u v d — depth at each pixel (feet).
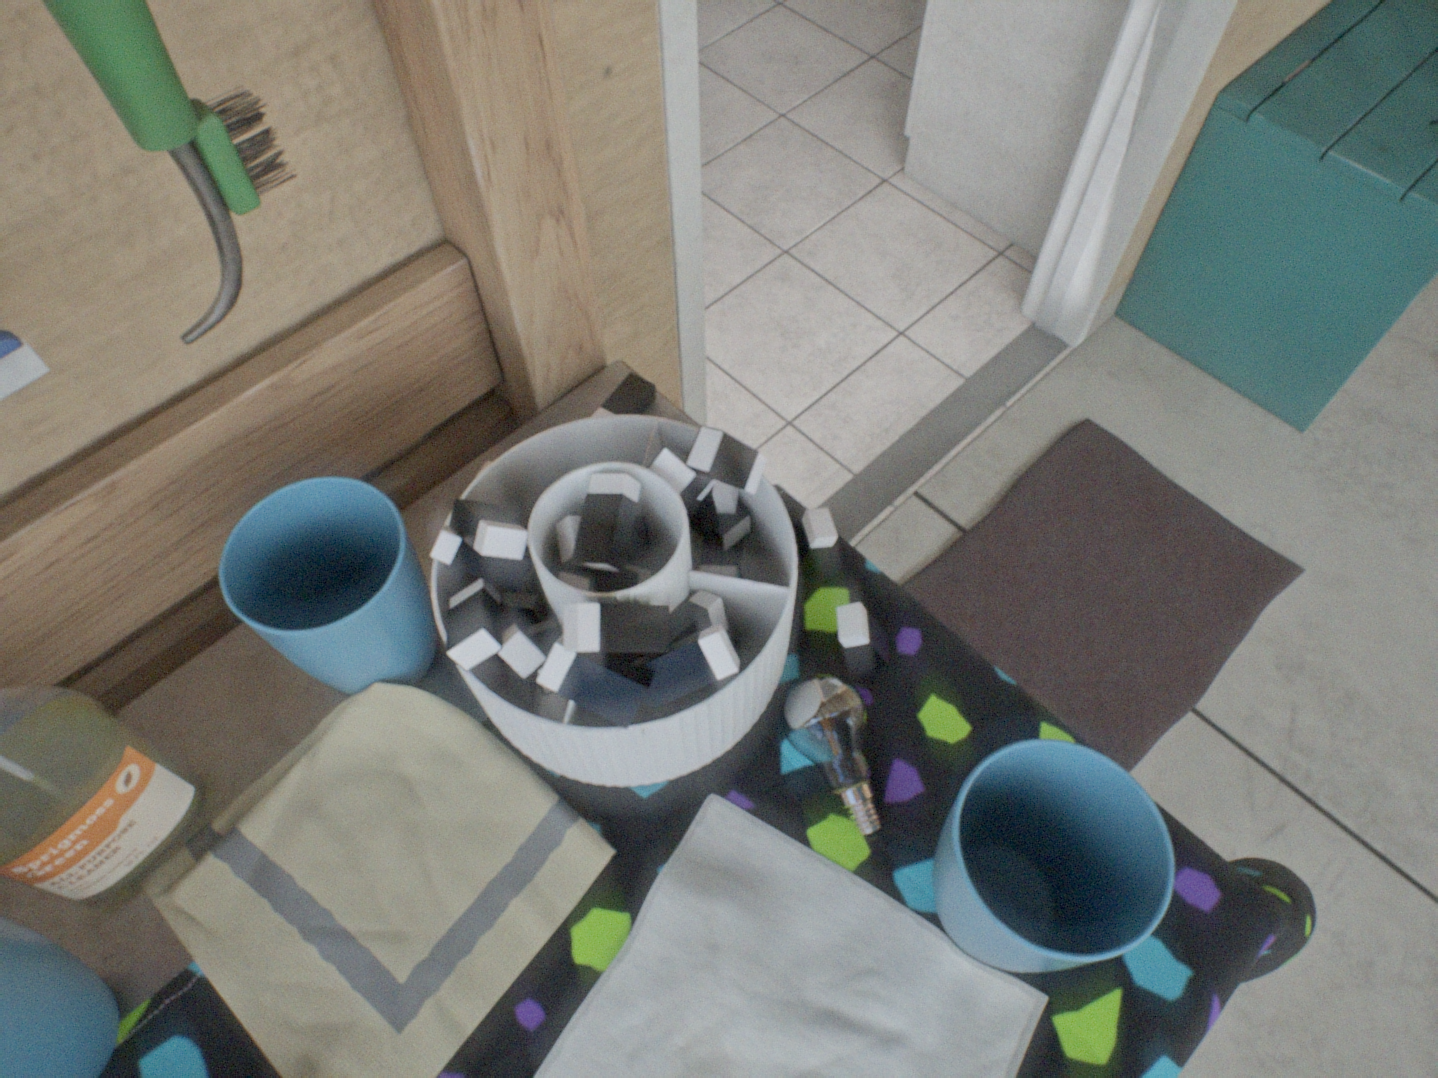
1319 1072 3.986
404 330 1.854
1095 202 5.191
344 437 1.919
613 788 1.689
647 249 2.398
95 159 1.381
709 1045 1.462
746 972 1.498
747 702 1.506
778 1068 1.464
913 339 6.032
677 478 1.492
